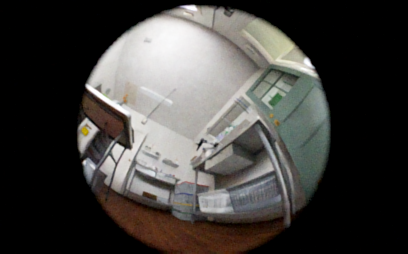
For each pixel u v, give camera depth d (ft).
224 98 8.117
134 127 7.743
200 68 6.296
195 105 8.793
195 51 5.236
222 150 3.123
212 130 6.836
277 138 2.804
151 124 9.817
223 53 5.245
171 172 7.891
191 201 3.813
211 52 5.266
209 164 3.400
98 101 1.202
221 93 7.794
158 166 7.474
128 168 5.094
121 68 5.158
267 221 1.282
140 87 7.197
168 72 6.460
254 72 5.995
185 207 3.392
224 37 4.180
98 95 1.118
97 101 1.171
